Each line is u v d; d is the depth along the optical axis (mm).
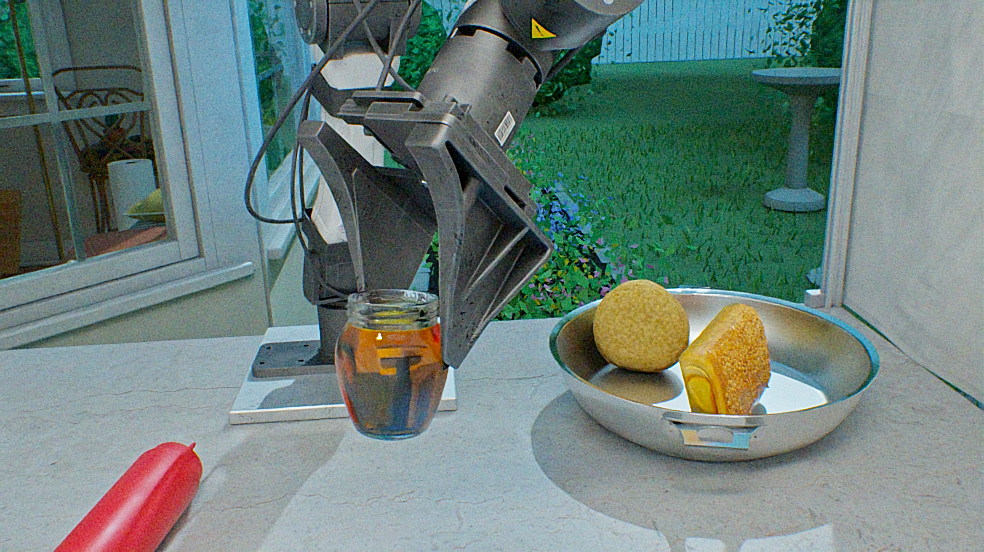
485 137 409
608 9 380
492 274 430
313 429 786
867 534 611
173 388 879
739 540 609
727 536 613
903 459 705
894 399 806
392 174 458
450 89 422
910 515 631
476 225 415
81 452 759
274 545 620
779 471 693
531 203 442
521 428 775
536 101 8593
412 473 708
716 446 620
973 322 796
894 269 924
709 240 4227
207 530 640
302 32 691
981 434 739
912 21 867
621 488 677
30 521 659
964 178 792
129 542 563
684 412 655
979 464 694
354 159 441
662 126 7732
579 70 8023
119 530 564
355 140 737
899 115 901
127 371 924
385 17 679
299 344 918
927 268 855
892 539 604
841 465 699
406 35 696
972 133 777
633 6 386
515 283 432
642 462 713
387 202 461
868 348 762
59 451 762
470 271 418
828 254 1023
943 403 796
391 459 730
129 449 761
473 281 418
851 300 1031
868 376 709
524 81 436
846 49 954
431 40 8134
